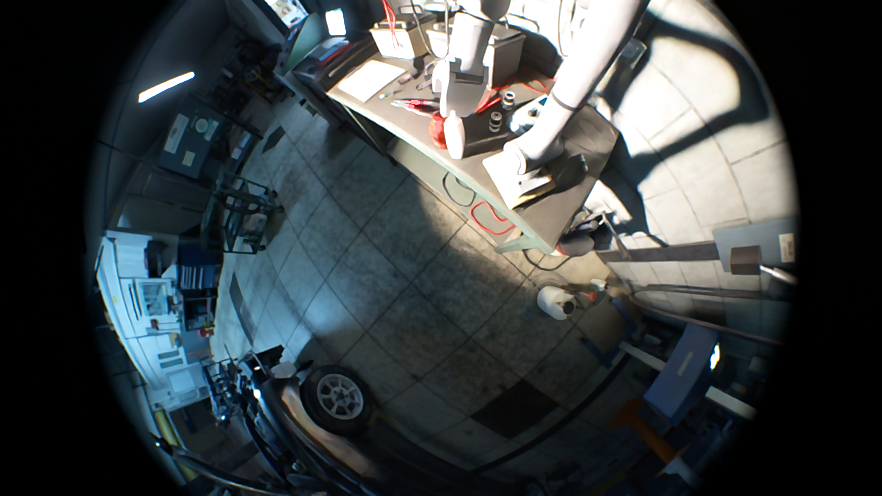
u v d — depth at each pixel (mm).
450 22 315
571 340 1052
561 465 727
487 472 927
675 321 517
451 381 1161
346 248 1401
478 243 1246
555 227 386
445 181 1093
